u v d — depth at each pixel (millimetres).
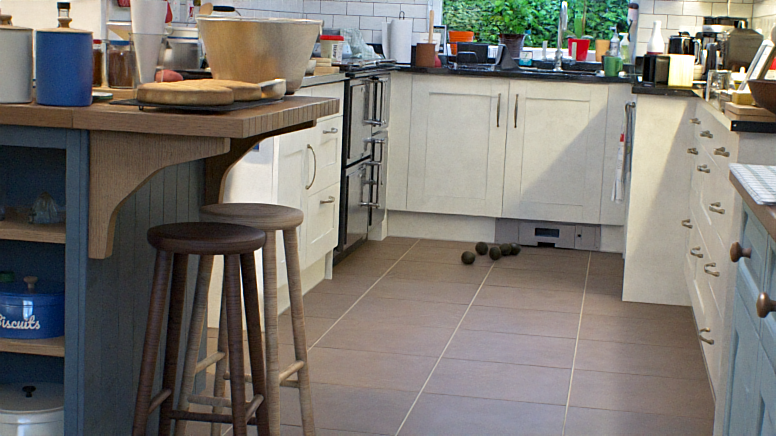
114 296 2864
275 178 4641
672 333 4997
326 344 4583
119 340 2912
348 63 5723
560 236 6832
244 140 3410
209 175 3440
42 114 2631
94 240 2695
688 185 5450
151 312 2823
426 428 3673
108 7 4658
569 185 6756
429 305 5306
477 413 3839
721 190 3853
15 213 2929
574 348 4687
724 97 4515
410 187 6898
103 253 2697
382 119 6210
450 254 6527
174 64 4889
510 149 6777
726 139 3804
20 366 3081
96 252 2699
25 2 4661
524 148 6771
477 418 3789
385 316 5068
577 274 6138
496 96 6753
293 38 3161
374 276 5867
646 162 5468
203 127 2575
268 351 3147
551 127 6732
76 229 2684
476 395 4027
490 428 3700
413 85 6822
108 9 4659
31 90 2722
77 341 2718
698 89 5415
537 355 4561
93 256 2702
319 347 4536
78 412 2740
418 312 5166
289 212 3209
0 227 2732
